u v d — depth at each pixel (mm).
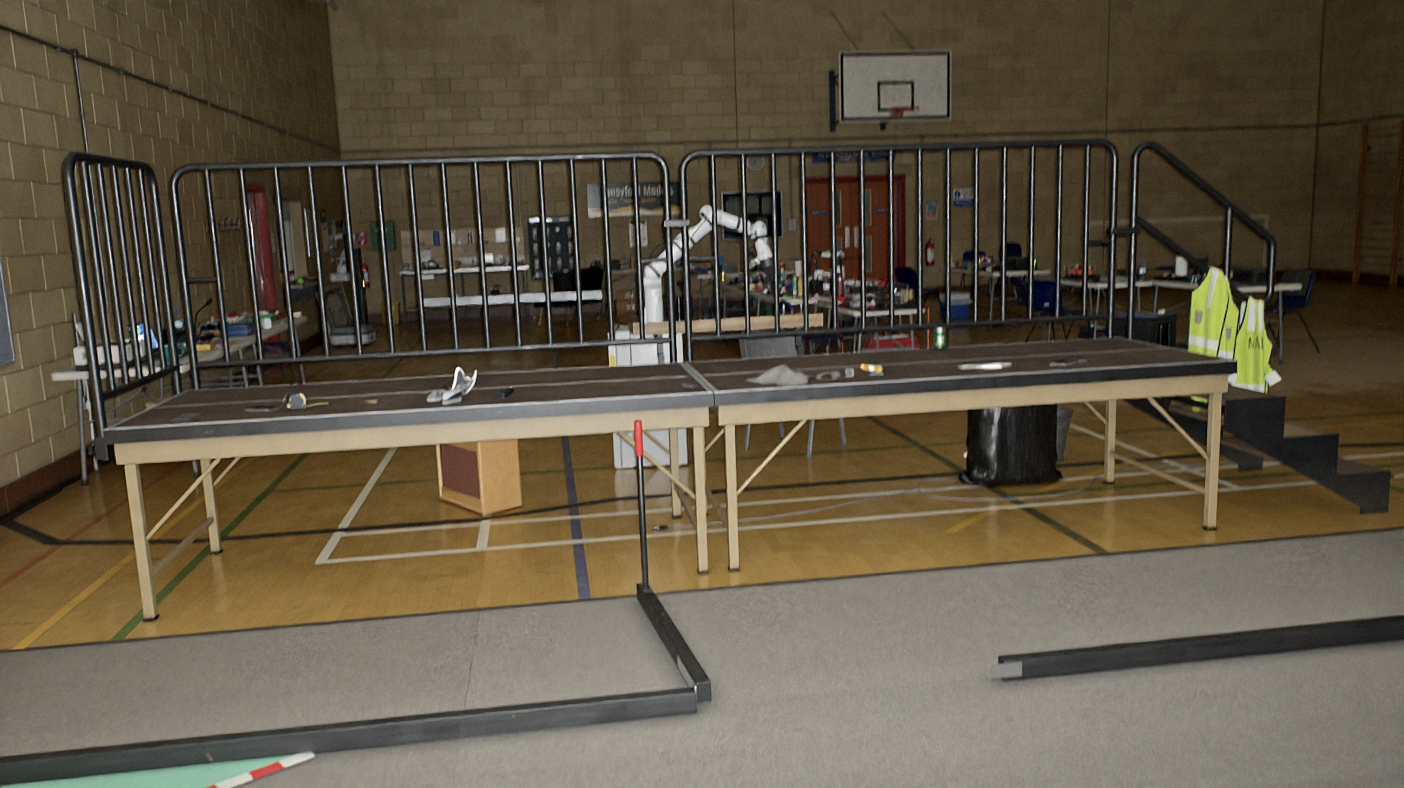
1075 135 18952
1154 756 2927
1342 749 2927
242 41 11685
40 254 6664
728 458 4524
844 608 4110
